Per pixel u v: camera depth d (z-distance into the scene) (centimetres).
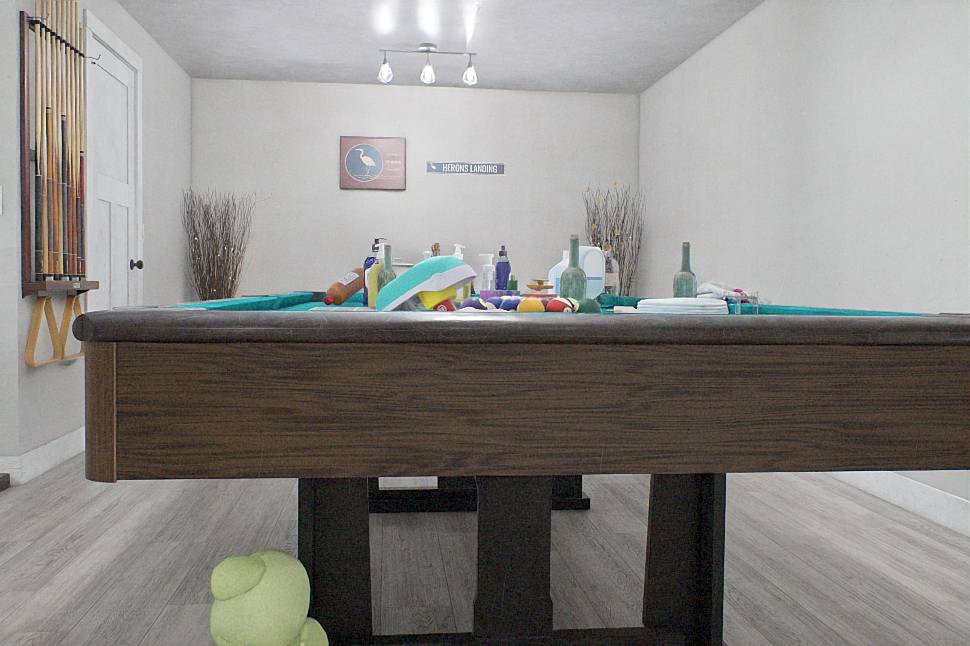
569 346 122.5
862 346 127.2
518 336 120.3
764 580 245.4
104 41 443.6
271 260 656.0
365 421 119.8
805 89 410.8
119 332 114.6
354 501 182.2
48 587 233.0
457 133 667.4
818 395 126.7
